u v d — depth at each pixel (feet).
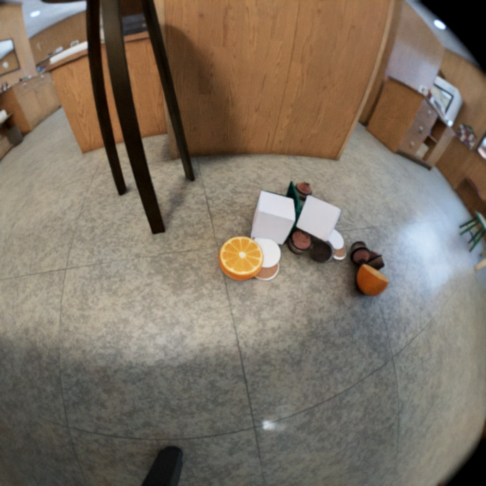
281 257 1.538
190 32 0.854
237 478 0.652
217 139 2.080
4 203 2.068
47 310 1.244
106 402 0.937
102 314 1.273
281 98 1.592
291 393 1.001
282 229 1.424
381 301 1.303
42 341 1.100
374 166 2.632
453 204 2.803
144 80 1.766
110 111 2.053
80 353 1.103
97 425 0.825
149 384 1.042
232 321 1.280
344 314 1.273
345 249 1.590
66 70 1.176
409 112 2.135
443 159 4.157
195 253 1.549
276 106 1.695
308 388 1.007
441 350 0.877
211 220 1.723
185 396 1.012
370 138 3.691
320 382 1.020
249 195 1.902
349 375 1.014
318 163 2.356
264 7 0.571
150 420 0.904
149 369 1.096
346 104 1.538
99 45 0.538
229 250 1.313
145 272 1.459
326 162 2.403
